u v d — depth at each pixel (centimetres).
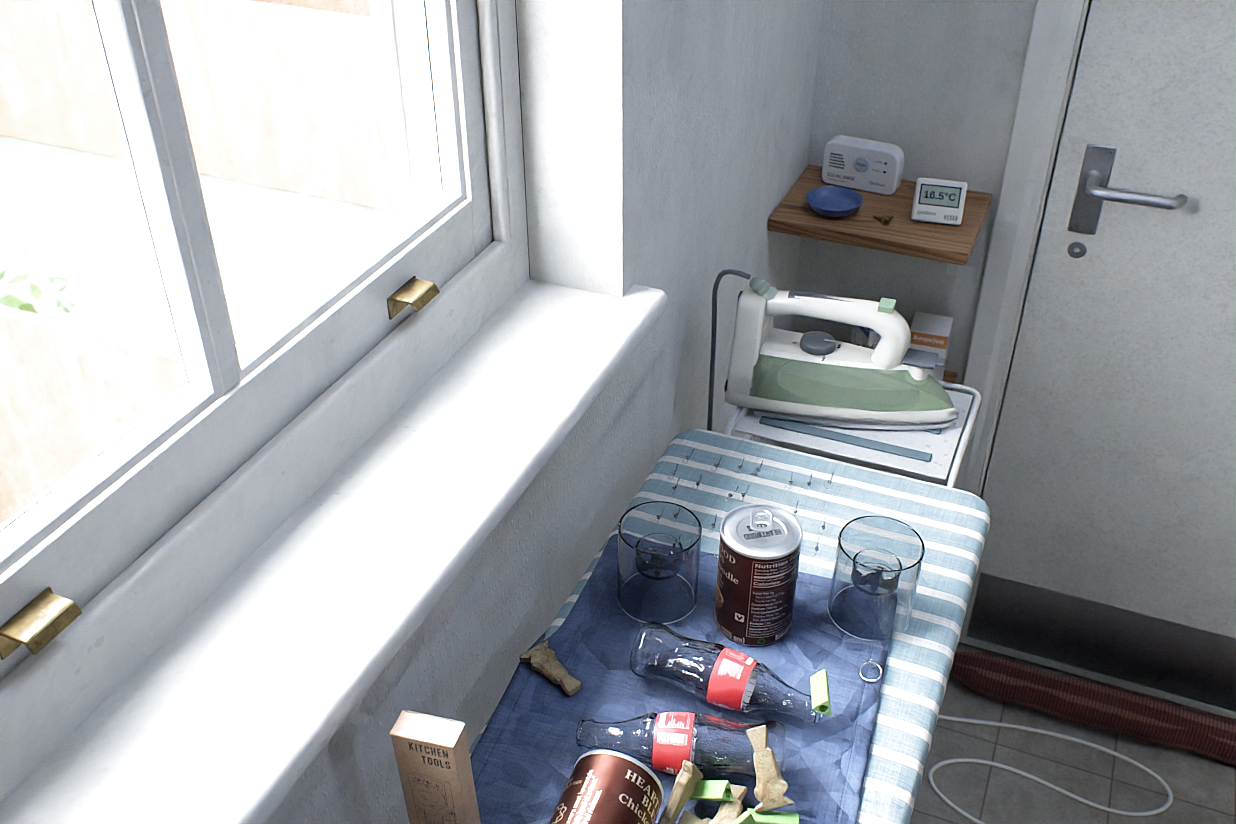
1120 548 209.1
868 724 105.3
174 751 78.4
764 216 175.9
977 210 179.2
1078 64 169.3
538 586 123.6
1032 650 228.9
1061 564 215.8
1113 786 207.9
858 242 173.5
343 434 102.7
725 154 150.6
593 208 122.8
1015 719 220.3
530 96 118.7
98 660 80.5
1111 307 186.4
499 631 116.5
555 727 105.5
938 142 183.4
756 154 164.1
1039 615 223.8
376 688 95.1
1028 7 167.9
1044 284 188.8
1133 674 222.4
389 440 106.6
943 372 199.2
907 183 187.3
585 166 120.5
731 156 153.2
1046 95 171.7
